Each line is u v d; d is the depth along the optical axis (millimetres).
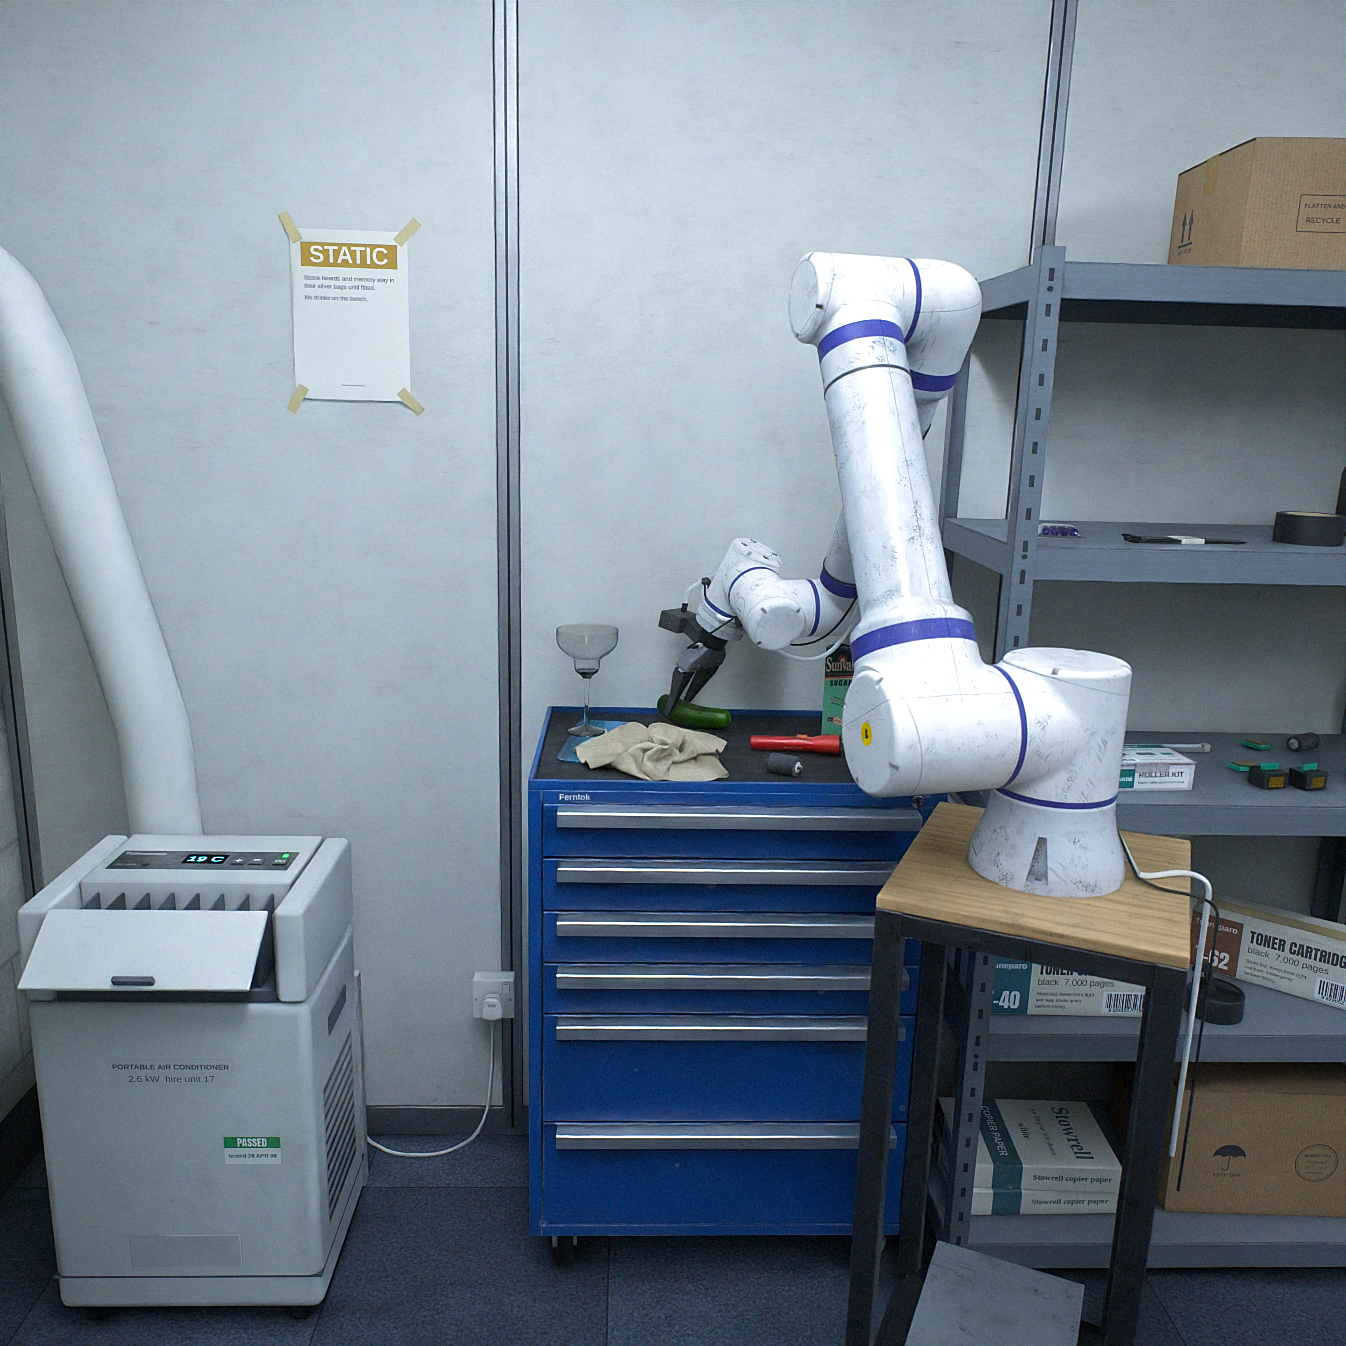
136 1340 1938
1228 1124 2125
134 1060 1826
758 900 1896
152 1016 1810
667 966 1916
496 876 2369
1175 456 2221
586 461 2182
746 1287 2091
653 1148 1957
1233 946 2188
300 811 2321
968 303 1585
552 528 2209
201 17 1985
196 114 2020
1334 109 2087
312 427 2149
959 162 2084
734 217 2092
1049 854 1442
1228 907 2235
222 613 2223
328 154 2042
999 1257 2082
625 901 1888
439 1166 2396
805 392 2168
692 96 2043
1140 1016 2044
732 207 2088
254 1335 1955
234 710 2268
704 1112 1983
